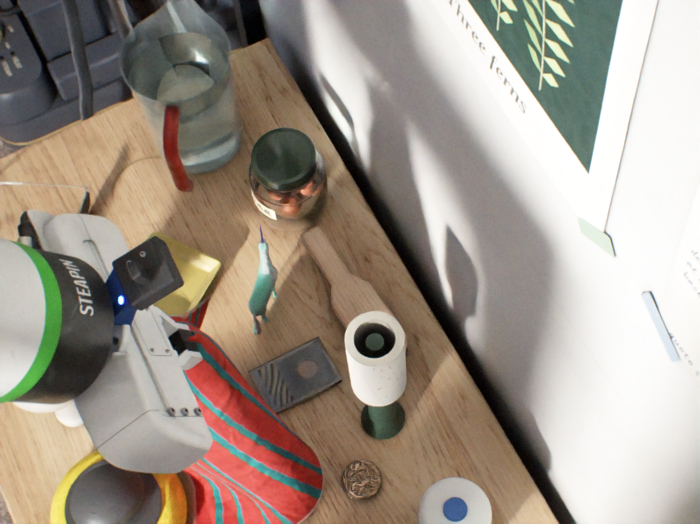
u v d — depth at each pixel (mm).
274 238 1400
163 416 883
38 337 795
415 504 1273
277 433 1155
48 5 2213
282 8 1450
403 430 1305
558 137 823
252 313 1315
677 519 964
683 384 824
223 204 1419
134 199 1425
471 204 1094
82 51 2089
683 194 694
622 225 796
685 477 903
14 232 1413
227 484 1231
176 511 1246
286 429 1187
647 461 967
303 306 1366
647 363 868
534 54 798
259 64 1494
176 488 1257
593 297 910
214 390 1052
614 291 864
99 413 882
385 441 1301
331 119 1480
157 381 907
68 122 2393
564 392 1093
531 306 1066
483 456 1291
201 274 1379
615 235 815
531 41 792
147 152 1450
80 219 951
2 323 769
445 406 1314
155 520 1234
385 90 1188
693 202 681
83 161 1448
